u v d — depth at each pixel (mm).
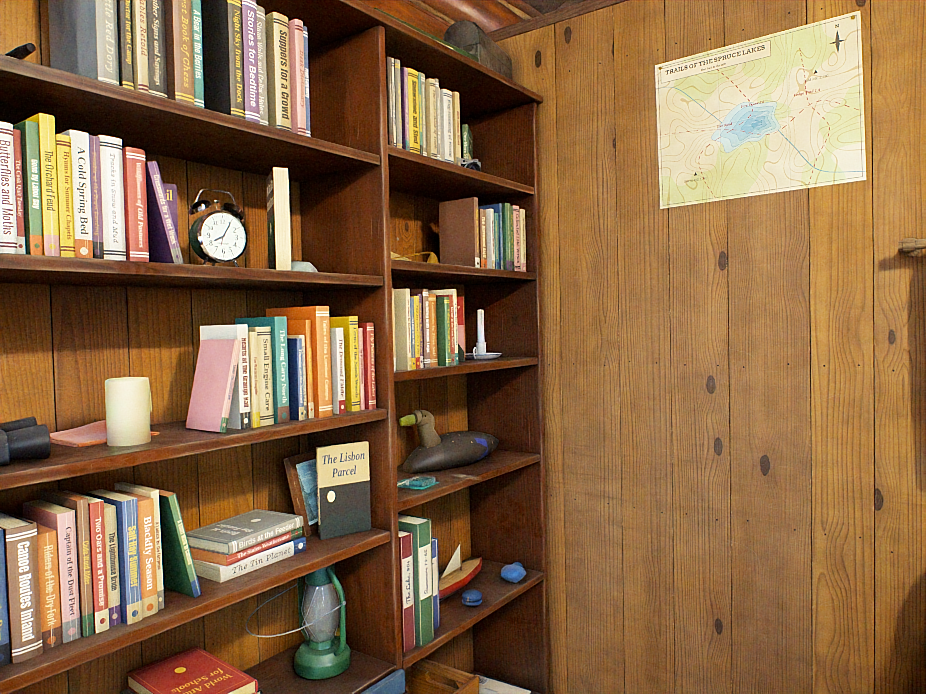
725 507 1827
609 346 2006
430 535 1670
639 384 1956
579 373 2067
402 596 1603
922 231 1543
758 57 1732
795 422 1716
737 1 1758
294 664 1536
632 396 1970
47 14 1211
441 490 1699
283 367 1344
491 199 2139
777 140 1714
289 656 1605
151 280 1191
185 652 1381
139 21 1103
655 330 1922
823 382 1675
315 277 1366
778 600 1756
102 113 1109
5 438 966
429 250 2096
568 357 2087
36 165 974
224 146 1330
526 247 2100
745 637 1809
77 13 1102
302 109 1376
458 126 1810
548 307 2121
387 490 1548
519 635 2171
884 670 1620
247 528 1347
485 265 1911
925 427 1554
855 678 1658
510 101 2059
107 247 1078
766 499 1764
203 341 1311
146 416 1146
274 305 1619
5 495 1157
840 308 1647
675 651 1923
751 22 1740
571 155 2054
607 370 2013
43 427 1001
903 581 1591
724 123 1788
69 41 1122
